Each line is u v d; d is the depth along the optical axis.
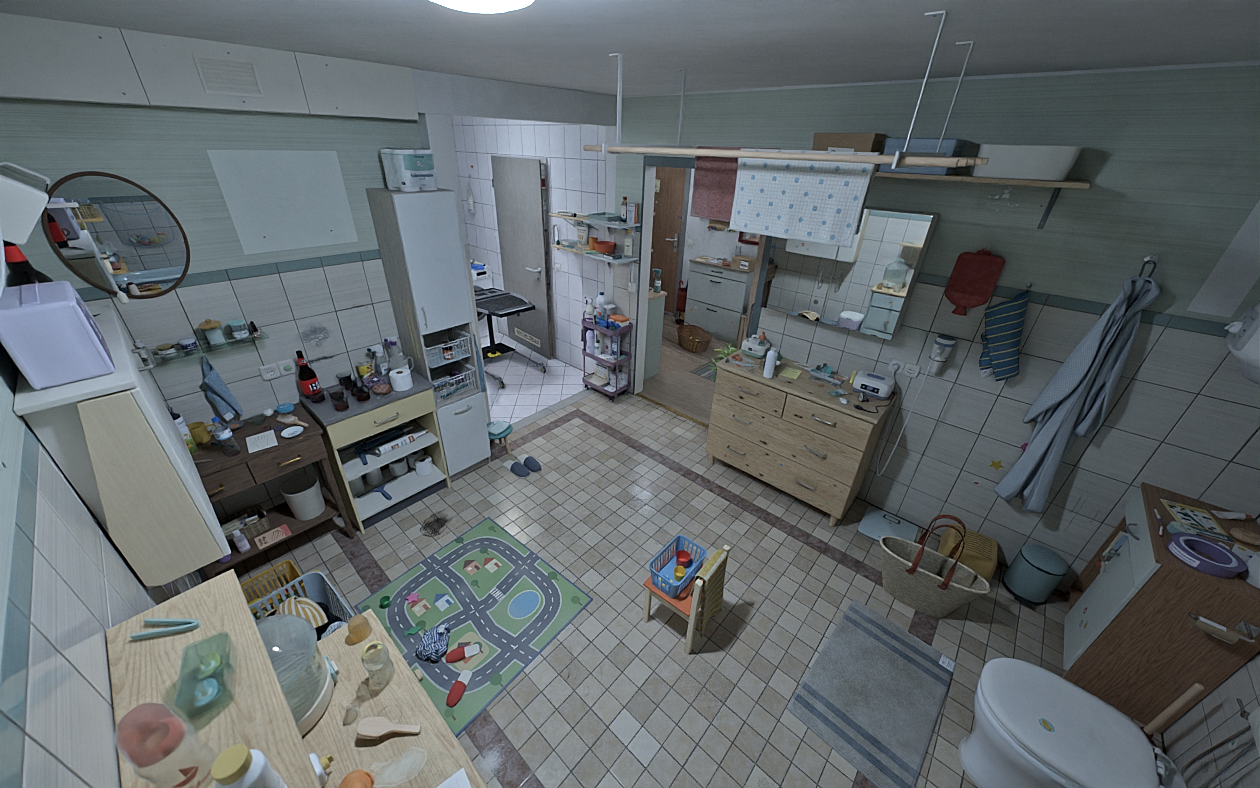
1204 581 1.657
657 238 6.114
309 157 2.224
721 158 2.014
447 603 2.346
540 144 4.068
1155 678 1.852
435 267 2.537
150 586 1.258
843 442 2.615
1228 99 1.634
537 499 3.051
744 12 1.187
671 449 3.595
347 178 2.372
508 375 4.649
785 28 1.333
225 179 2.029
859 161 1.298
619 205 3.693
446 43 1.685
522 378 4.599
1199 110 1.682
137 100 1.674
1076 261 2.033
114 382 1.057
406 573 2.501
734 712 1.935
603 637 2.212
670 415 4.044
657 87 2.797
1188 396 1.943
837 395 2.672
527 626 2.247
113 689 0.771
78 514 1.029
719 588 2.119
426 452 3.180
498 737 1.830
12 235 0.937
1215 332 1.834
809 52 1.655
